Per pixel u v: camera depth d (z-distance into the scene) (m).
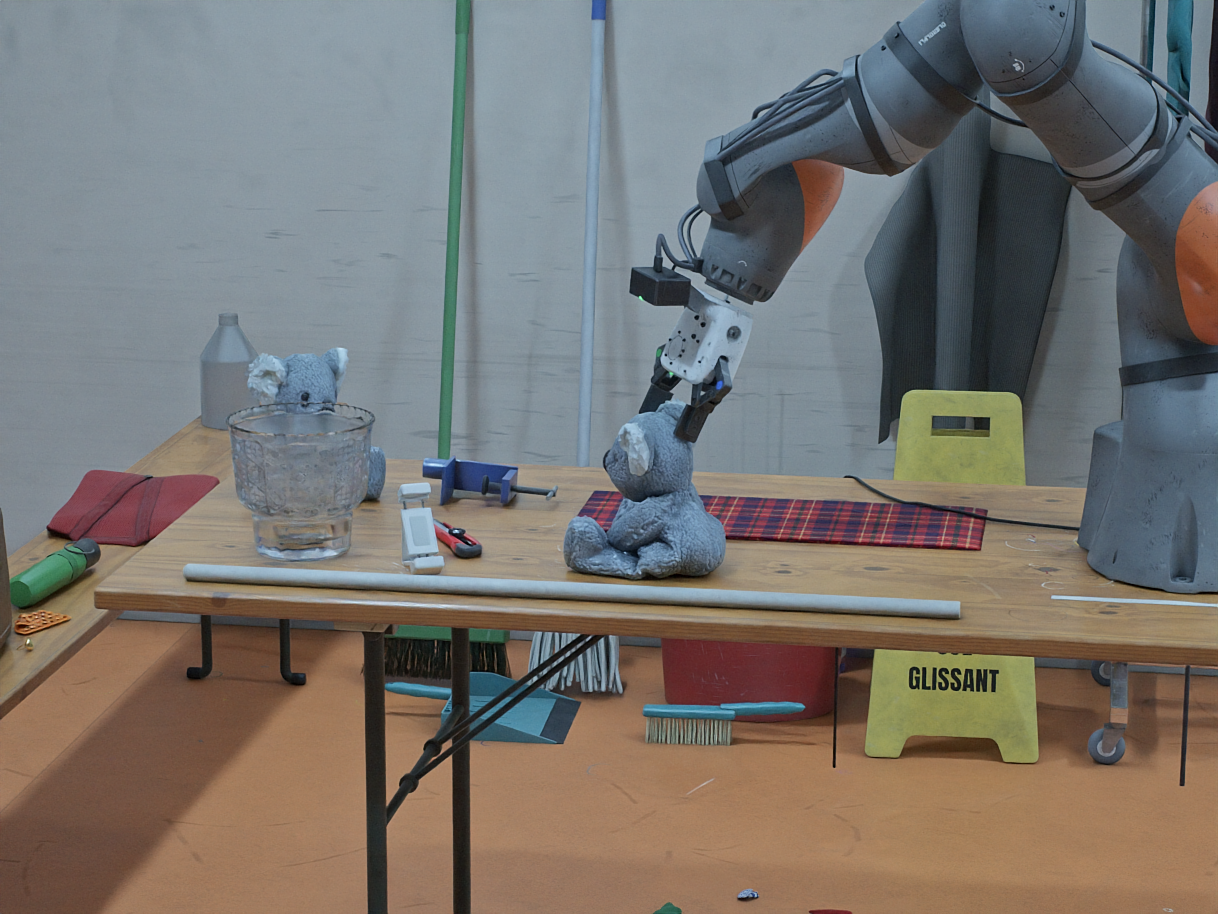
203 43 5.879
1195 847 4.940
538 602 3.552
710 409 3.632
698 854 4.901
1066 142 3.445
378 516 3.931
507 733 5.432
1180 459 3.599
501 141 5.827
